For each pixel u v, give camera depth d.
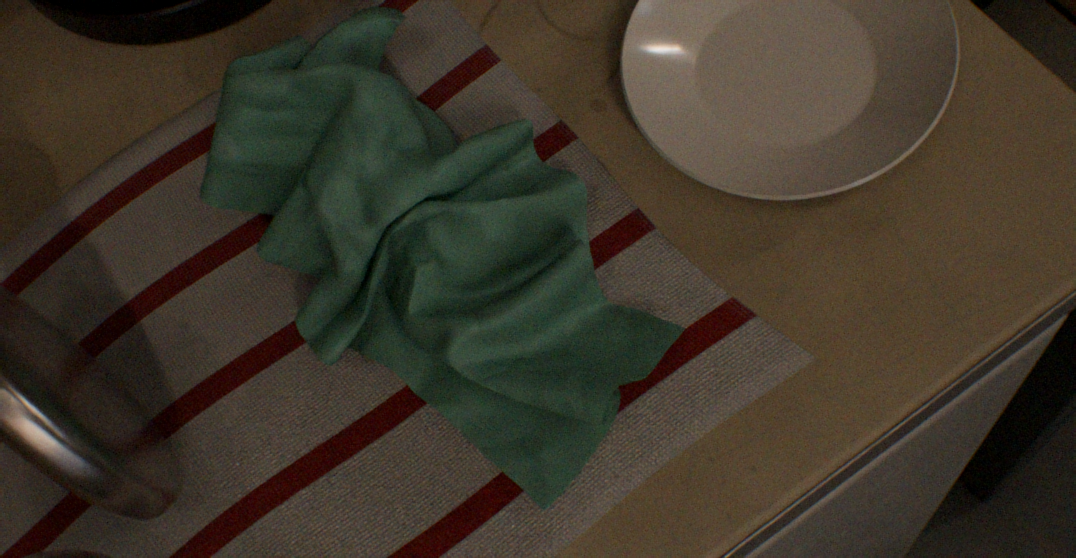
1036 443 0.963
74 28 0.513
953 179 0.416
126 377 0.452
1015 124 0.420
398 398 0.426
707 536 0.386
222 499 0.425
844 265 0.412
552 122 0.456
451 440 0.416
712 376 0.405
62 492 0.439
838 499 0.466
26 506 0.439
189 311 0.457
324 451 0.424
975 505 1.206
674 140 0.428
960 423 0.513
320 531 0.413
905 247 0.410
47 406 0.343
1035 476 1.205
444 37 0.482
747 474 0.391
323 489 0.419
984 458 1.094
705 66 0.448
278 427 0.431
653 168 0.442
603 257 0.430
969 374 0.393
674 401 0.404
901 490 0.584
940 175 0.418
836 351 0.401
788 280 0.414
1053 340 0.797
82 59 0.518
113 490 0.356
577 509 0.397
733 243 0.424
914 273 0.406
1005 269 0.400
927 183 0.418
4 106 0.517
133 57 0.513
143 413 0.425
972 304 0.398
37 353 0.365
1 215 0.495
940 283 0.403
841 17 0.444
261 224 0.466
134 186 0.485
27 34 0.530
